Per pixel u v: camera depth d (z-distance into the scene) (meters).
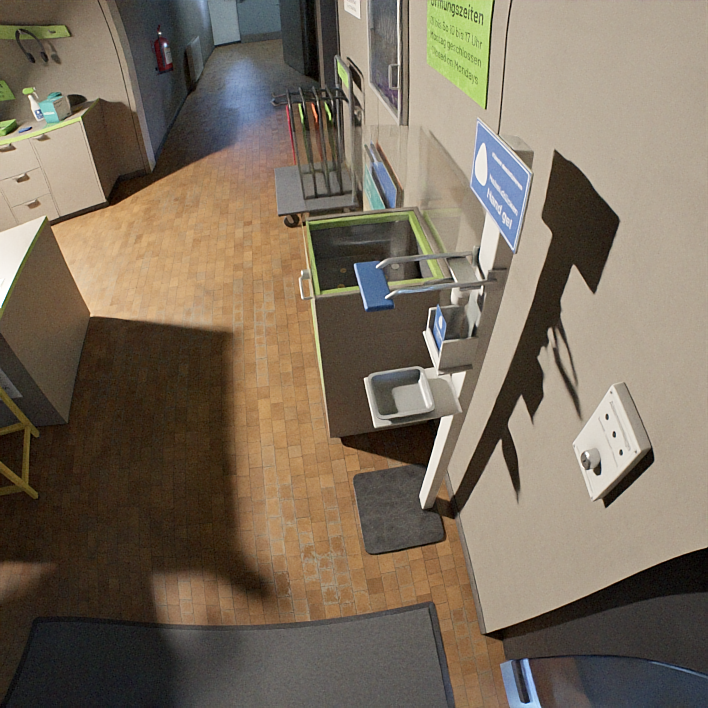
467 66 0.881
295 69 5.231
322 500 1.753
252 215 2.933
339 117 2.750
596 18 0.449
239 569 1.576
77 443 1.913
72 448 1.895
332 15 3.125
